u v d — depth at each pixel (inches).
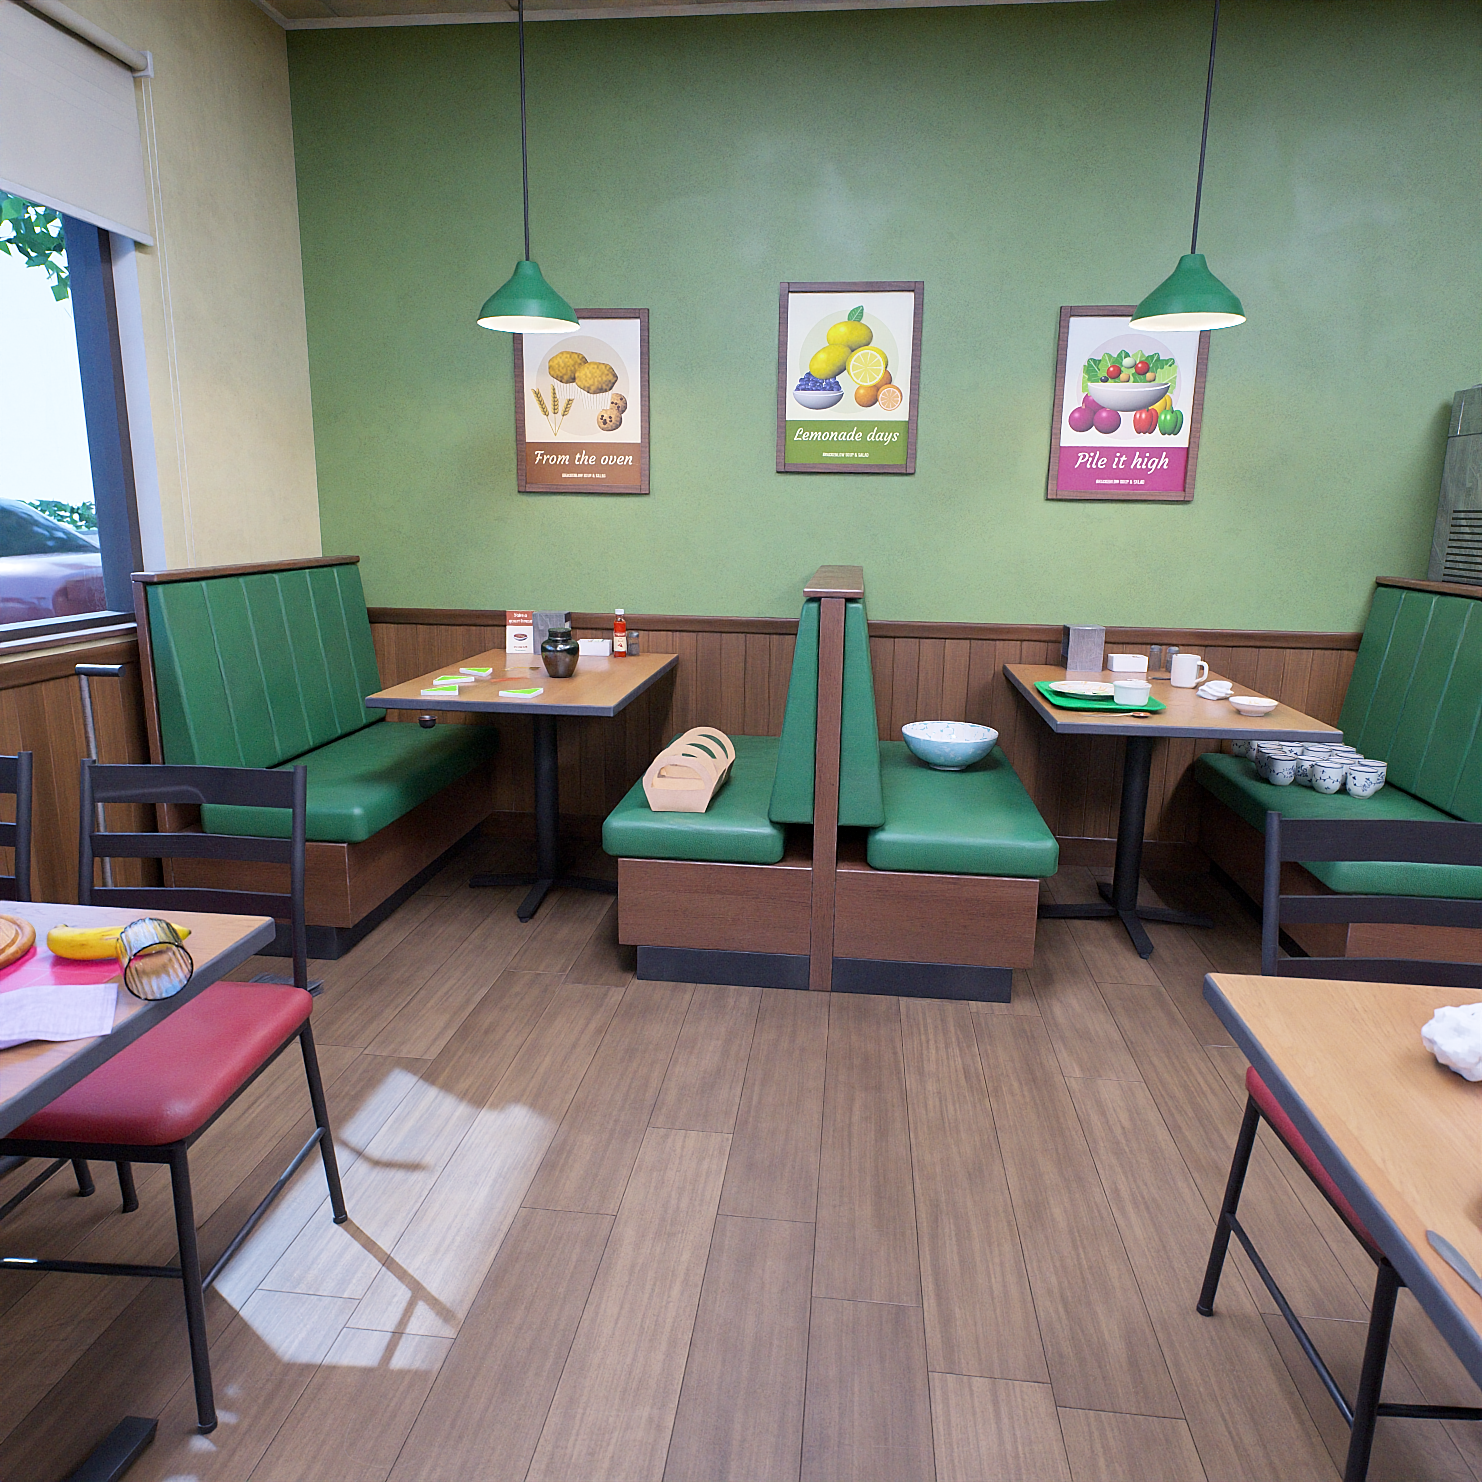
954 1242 72.57
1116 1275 69.65
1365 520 136.97
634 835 108.93
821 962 109.38
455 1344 63.14
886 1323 65.25
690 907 109.74
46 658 101.23
